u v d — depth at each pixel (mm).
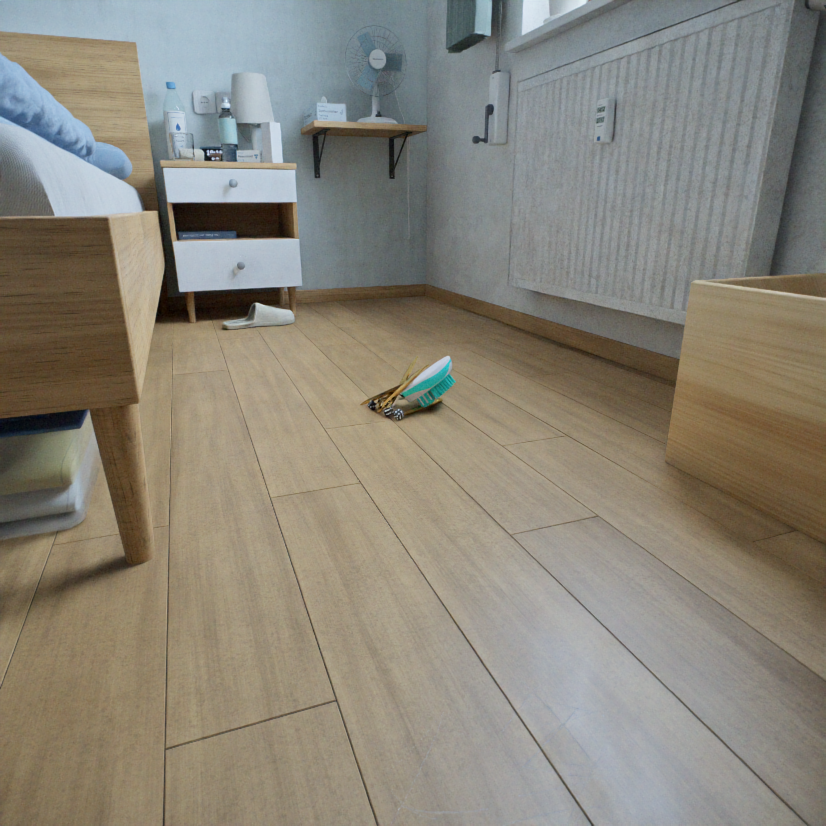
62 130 1243
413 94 2581
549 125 1649
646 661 559
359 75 2482
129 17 2152
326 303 2669
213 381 1472
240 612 629
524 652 571
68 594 660
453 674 544
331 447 1062
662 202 1302
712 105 1155
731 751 467
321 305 2615
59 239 557
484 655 567
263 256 2193
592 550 739
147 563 717
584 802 427
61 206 626
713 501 861
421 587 669
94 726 491
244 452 1042
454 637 591
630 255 1421
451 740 477
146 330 849
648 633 595
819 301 718
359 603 642
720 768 452
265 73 2359
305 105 2445
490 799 429
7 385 579
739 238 1139
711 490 894
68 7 2083
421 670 549
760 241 1117
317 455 1028
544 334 1944
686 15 1294
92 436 1020
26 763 459
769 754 463
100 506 855
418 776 447
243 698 519
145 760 461
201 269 2132
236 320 2158
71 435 920
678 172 1253
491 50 2060
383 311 2455
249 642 586
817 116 1060
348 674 545
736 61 1100
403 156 2648
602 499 868
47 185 585
